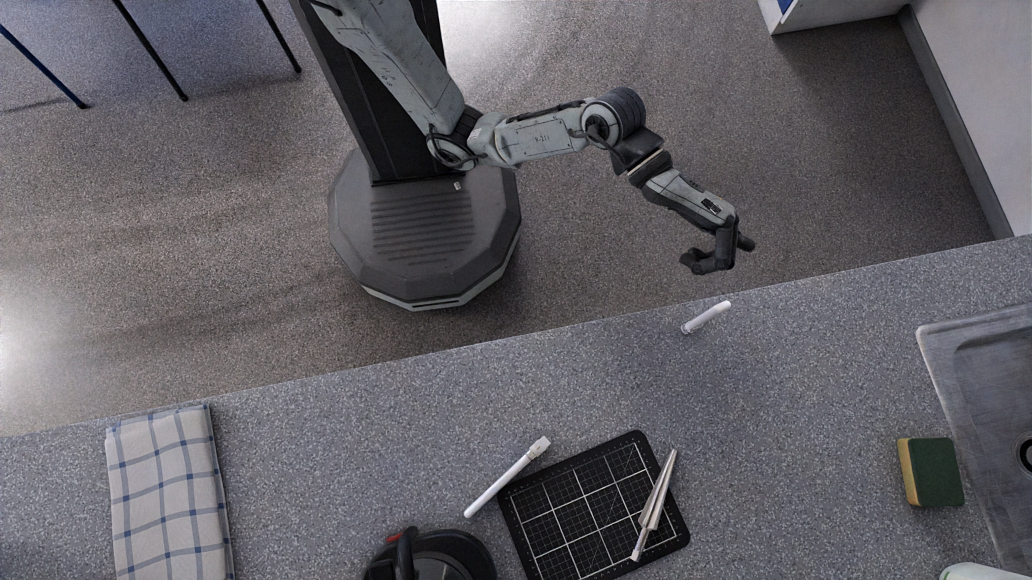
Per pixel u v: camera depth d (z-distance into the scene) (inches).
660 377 34.94
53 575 31.97
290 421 34.18
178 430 32.99
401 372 34.95
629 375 34.96
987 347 41.85
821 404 34.57
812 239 75.17
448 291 64.83
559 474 33.36
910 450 32.79
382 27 30.79
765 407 34.51
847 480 33.47
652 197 30.60
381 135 56.15
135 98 80.00
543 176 77.25
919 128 79.39
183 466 32.70
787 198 76.62
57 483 33.21
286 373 70.44
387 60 32.97
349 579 32.02
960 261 36.91
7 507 32.86
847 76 81.43
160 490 32.73
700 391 34.74
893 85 81.10
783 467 33.64
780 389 34.79
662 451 33.84
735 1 84.55
